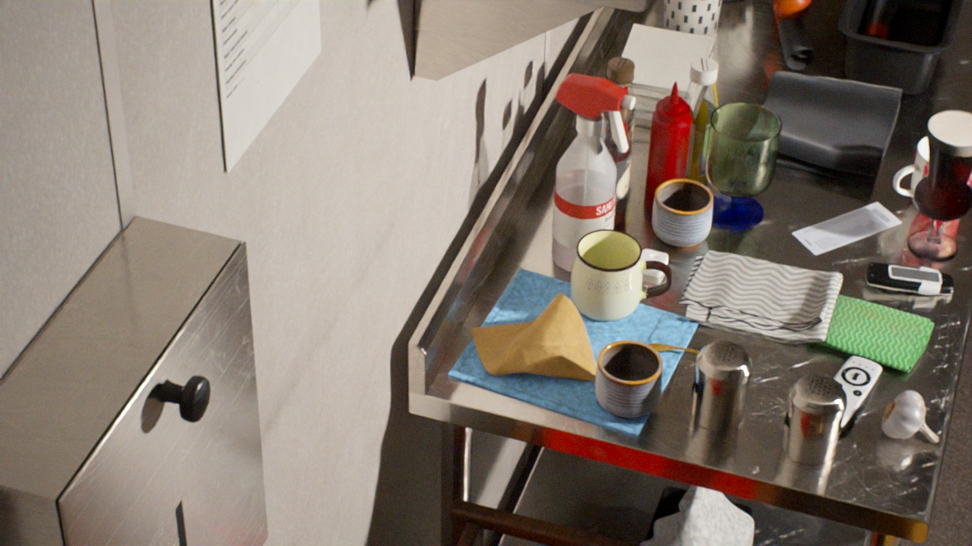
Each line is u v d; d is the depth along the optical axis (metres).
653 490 3.092
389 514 2.441
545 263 2.520
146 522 1.379
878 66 2.834
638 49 2.834
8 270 1.297
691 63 2.565
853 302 2.448
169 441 1.387
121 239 1.448
